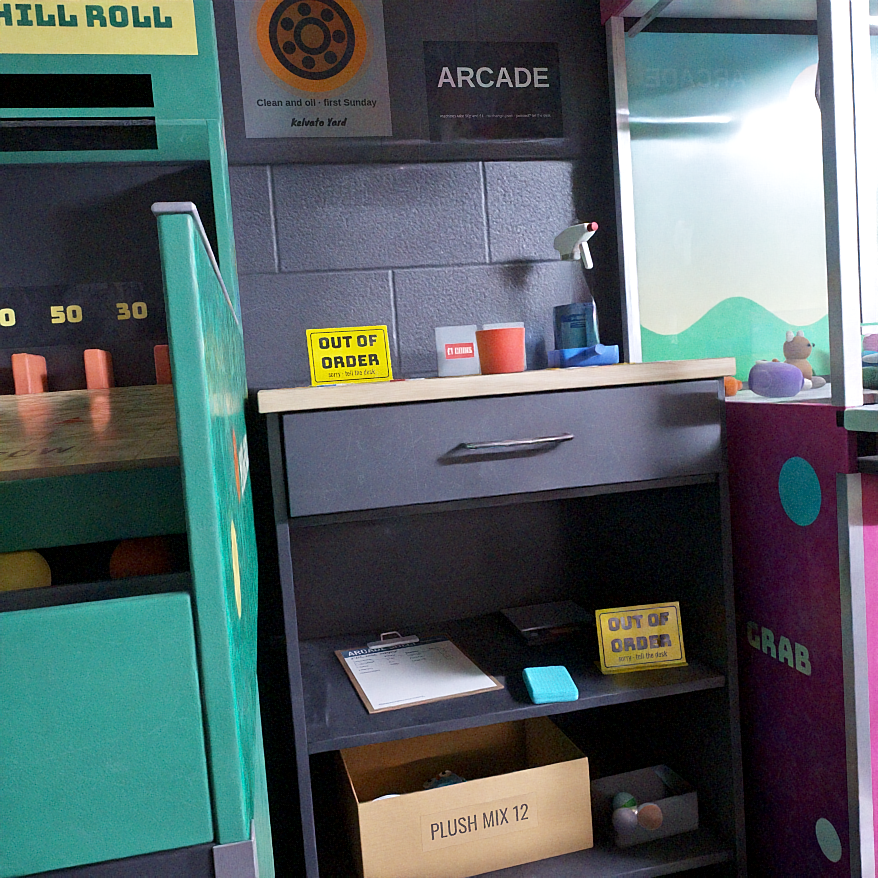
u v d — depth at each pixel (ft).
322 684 4.684
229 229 4.102
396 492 3.857
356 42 5.494
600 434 4.054
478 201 5.733
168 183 4.513
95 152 4.472
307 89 5.445
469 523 5.721
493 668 4.739
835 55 3.513
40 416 3.061
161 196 4.509
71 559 2.649
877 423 3.438
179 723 1.428
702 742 4.690
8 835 1.380
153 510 2.013
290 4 5.392
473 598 5.758
